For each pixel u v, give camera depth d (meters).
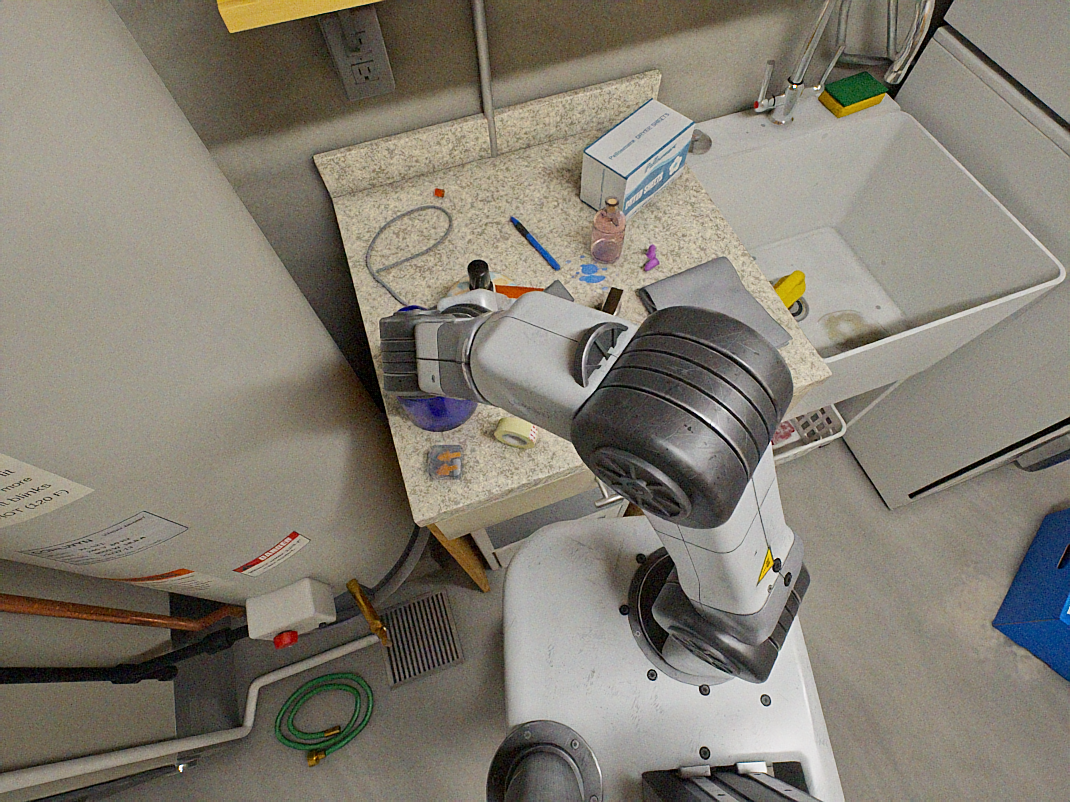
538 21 0.842
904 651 1.446
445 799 1.318
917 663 1.433
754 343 0.208
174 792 1.333
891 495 1.578
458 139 0.947
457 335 0.289
